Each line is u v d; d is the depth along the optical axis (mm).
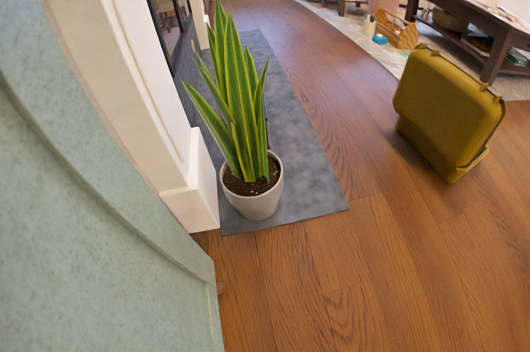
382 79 989
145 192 215
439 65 458
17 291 57
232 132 406
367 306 444
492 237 470
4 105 65
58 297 82
